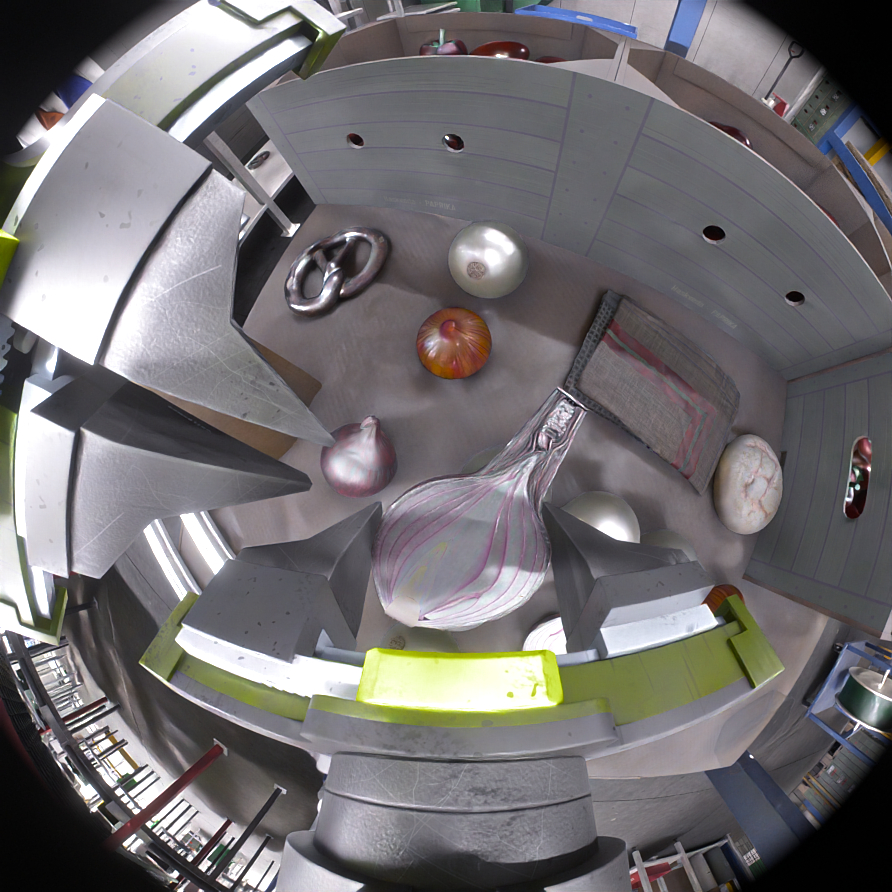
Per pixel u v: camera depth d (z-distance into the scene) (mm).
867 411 111
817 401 193
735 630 52
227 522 334
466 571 115
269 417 59
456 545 113
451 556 114
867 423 110
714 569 259
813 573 145
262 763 913
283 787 888
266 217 1088
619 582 67
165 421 50
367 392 320
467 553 114
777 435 255
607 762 248
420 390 313
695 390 263
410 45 191
